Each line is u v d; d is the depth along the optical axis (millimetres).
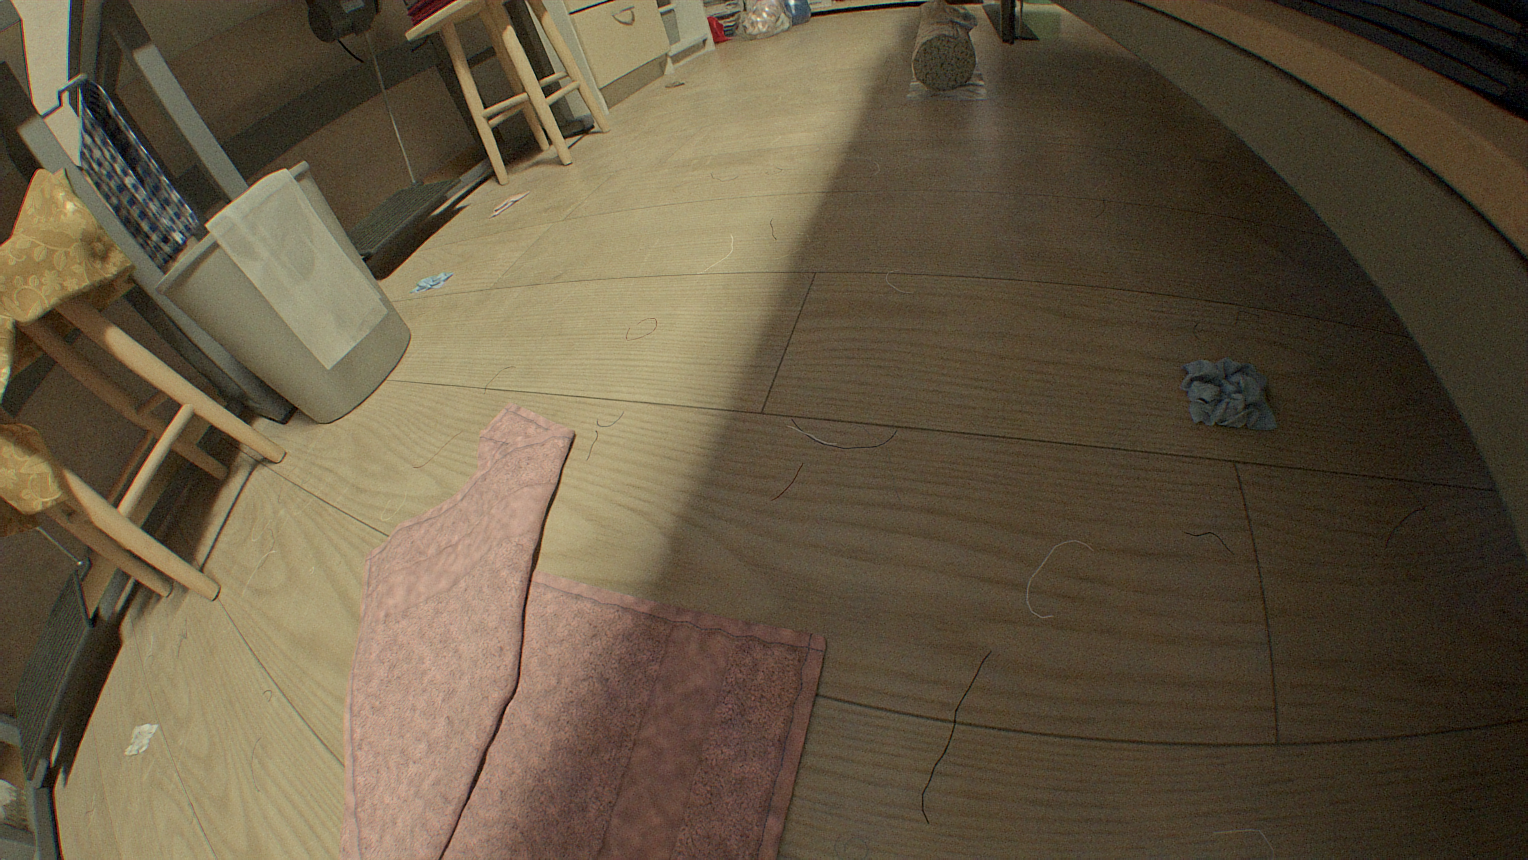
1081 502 277
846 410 364
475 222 904
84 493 238
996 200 516
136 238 461
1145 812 163
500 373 499
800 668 252
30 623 298
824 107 858
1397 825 97
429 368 552
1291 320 319
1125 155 552
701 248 567
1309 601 192
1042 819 177
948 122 703
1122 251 419
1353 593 182
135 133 397
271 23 630
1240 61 143
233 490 521
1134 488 272
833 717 234
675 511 339
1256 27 128
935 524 292
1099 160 550
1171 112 648
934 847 182
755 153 748
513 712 260
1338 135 94
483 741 238
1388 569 179
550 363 486
